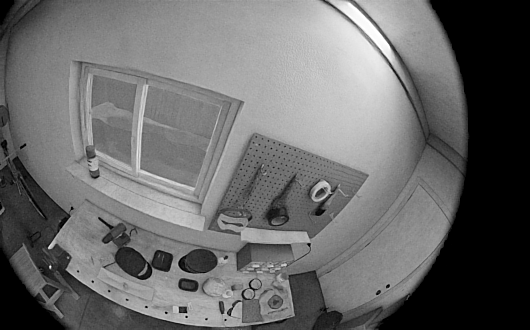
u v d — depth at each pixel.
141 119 0.661
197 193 0.827
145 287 0.482
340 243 1.023
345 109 0.485
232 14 0.383
